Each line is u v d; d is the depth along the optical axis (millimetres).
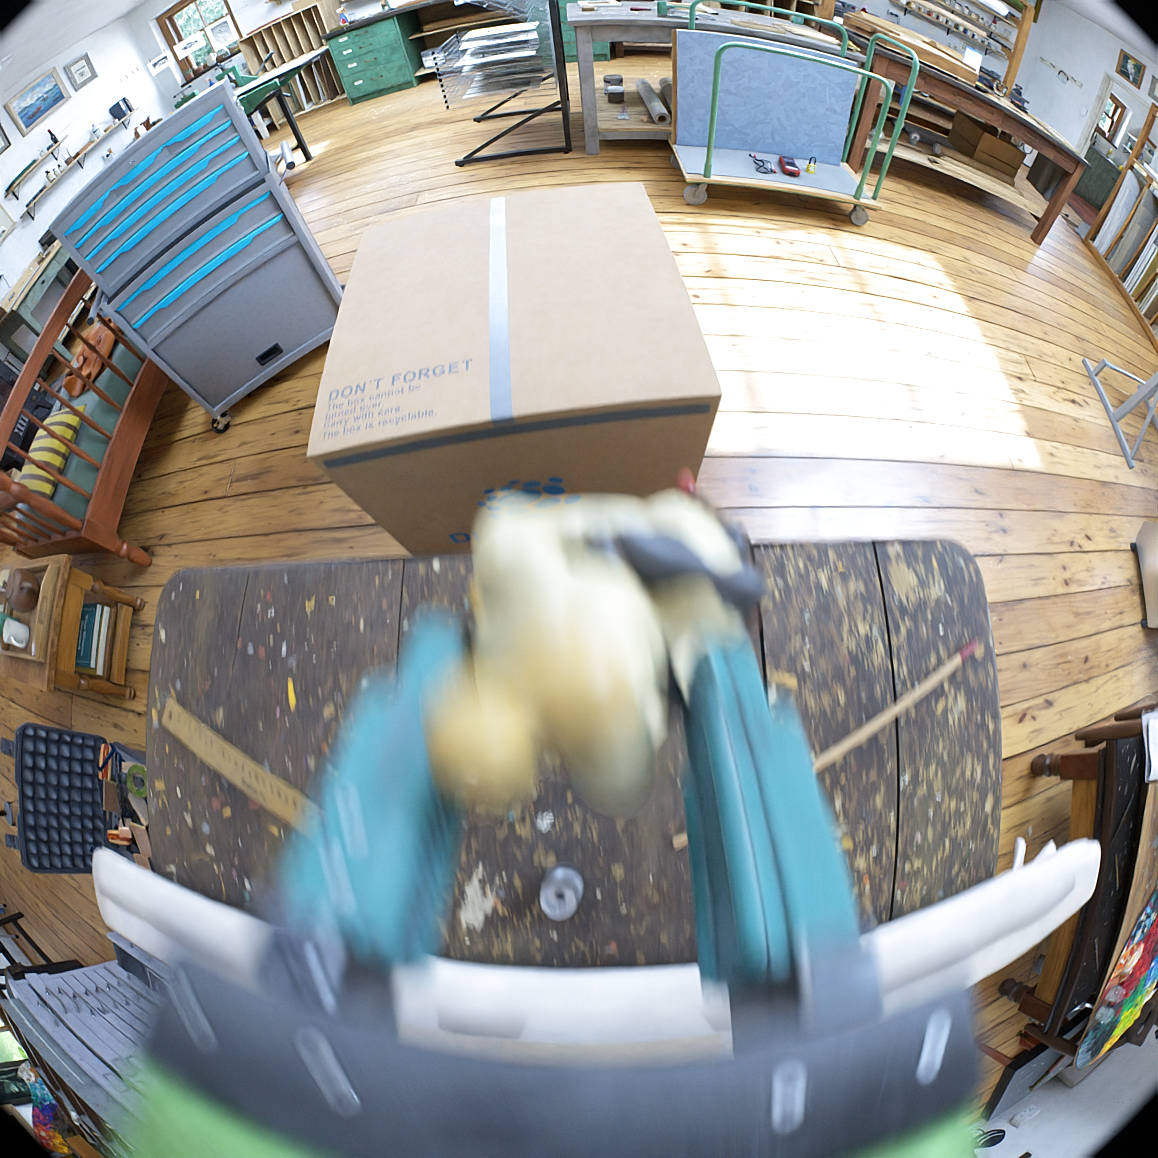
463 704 58
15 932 774
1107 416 1241
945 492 1198
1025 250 1617
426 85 2639
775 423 1300
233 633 423
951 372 1331
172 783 378
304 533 1312
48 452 919
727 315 1438
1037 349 1362
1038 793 895
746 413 1316
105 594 1110
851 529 1190
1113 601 1015
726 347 1394
